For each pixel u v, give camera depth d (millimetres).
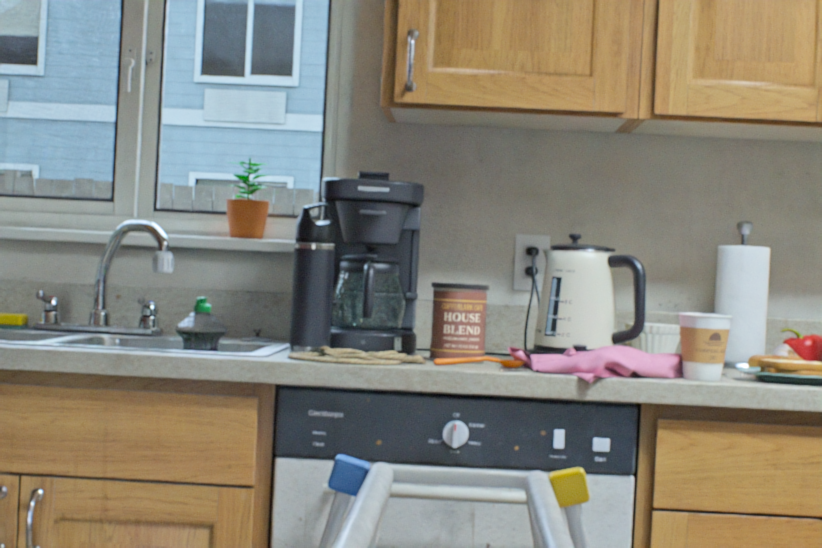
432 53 2911
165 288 3243
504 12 2900
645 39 2909
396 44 2927
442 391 2606
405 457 2633
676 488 2613
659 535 2615
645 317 2893
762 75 2887
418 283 3243
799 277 3212
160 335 3167
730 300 3072
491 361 2721
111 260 3159
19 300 3254
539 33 2898
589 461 2621
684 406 2632
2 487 2655
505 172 3235
